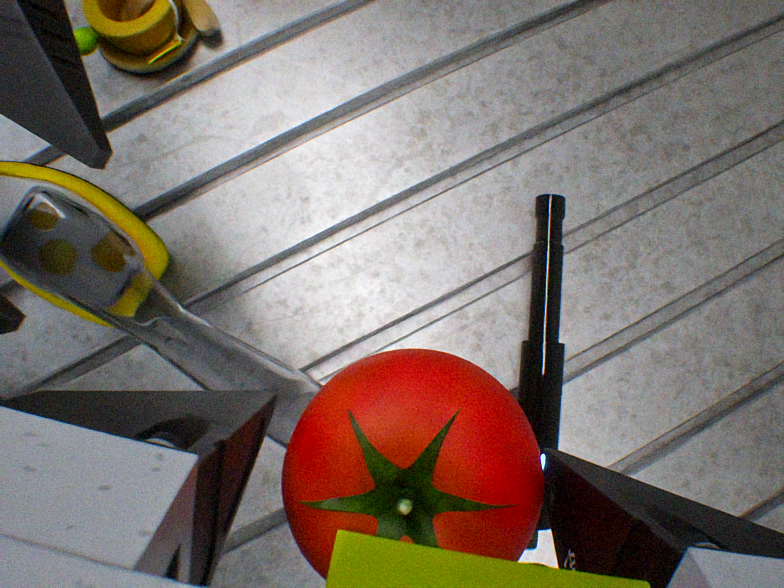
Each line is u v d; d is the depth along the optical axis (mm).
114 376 313
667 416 311
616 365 314
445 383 121
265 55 332
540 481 123
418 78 341
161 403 101
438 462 115
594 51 333
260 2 336
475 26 335
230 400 118
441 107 329
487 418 118
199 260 320
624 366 314
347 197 323
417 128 328
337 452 118
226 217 322
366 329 316
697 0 338
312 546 121
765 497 307
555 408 291
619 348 322
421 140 327
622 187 325
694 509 103
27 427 69
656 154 327
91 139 114
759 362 314
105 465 66
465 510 113
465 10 336
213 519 93
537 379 292
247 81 331
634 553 89
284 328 316
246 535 316
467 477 114
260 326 316
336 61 332
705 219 323
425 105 329
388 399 120
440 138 327
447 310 329
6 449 64
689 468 308
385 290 318
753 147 340
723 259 320
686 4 337
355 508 117
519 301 318
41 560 50
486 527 115
